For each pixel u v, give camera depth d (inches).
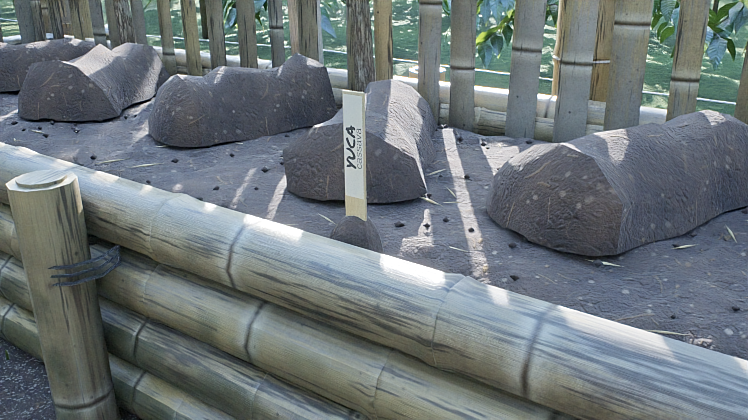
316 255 24.47
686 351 18.40
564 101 41.82
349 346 24.87
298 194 32.94
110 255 32.32
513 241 27.65
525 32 41.93
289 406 27.29
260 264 25.40
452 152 40.16
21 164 34.74
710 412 17.15
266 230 26.20
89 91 46.89
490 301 20.99
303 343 25.65
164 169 37.79
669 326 22.05
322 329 25.71
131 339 32.52
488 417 21.59
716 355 18.22
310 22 51.31
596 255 26.48
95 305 31.62
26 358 41.08
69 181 29.26
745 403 16.91
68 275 29.62
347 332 25.43
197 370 30.06
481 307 20.97
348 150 26.35
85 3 78.44
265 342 26.58
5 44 57.34
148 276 30.54
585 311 23.62
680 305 23.17
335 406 26.58
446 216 30.68
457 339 20.98
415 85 48.93
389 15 47.39
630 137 29.36
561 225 26.70
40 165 34.07
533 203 27.79
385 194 31.89
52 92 46.68
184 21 59.08
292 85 44.39
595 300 24.01
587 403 18.89
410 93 41.36
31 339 38.87
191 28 58.90
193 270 28.01
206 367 29.84
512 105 43.87
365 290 22.85
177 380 30.98
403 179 32.07
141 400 33.64
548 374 19.42
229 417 31.02
